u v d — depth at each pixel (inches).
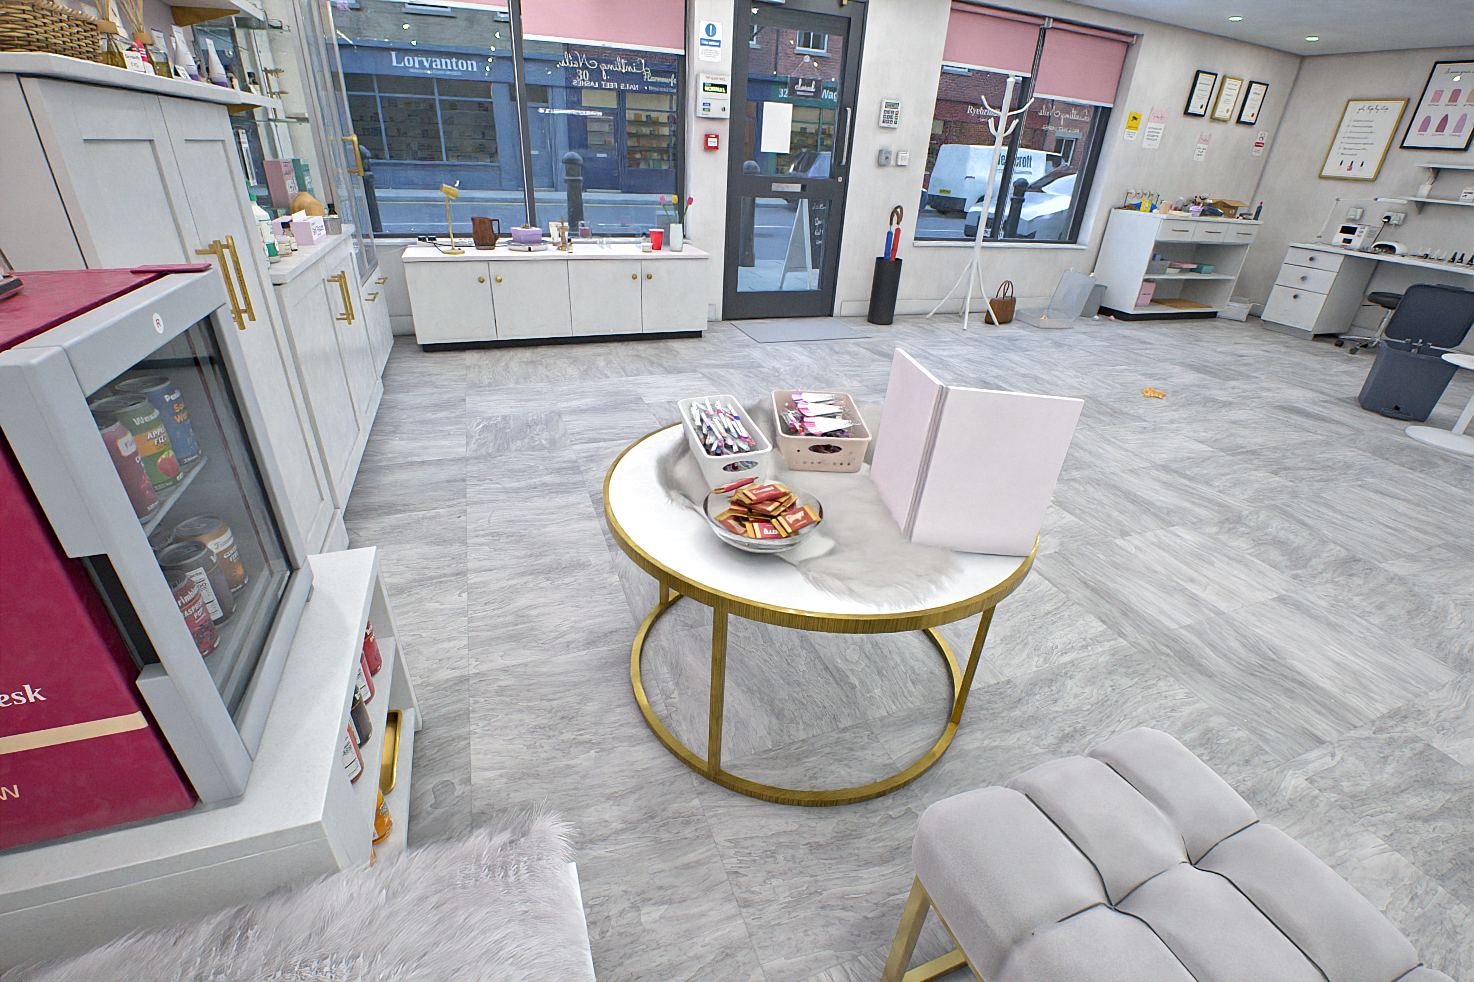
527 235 146.51
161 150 41.32
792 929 40.18
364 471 92.61
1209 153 222.97
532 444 103.81
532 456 99.83
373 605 45.82
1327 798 50.25
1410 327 143.55
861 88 170.22
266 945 21.70
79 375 19.46
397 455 97.82
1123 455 112.30
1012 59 185.14
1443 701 60.55
